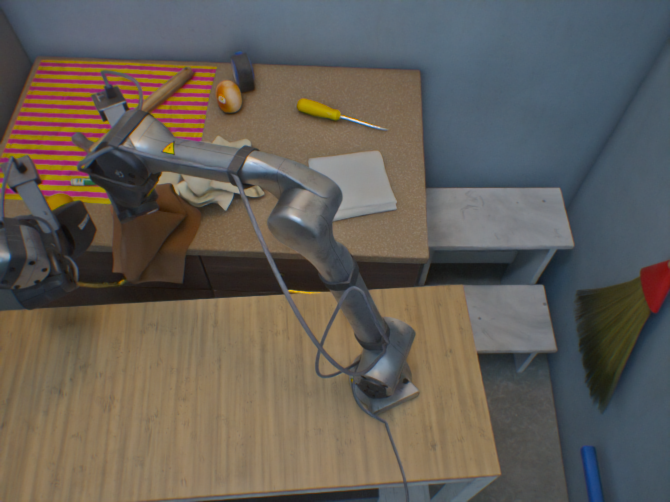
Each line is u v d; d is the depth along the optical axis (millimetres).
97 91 1316
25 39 1337
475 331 1707
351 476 951
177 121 1275
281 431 985
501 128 1527
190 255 1163
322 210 656
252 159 644
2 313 1084
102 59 1367
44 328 1070
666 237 1251
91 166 740
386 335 873
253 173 647
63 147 1235
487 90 1418
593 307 1470
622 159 1463
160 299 1336
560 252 1855
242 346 1058
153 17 1275
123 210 900
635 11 1221
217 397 1012
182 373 1032
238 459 961
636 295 1278
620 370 1353
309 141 1254
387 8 1236
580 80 1382
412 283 1229
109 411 997
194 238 1130
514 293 1770
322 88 1332
